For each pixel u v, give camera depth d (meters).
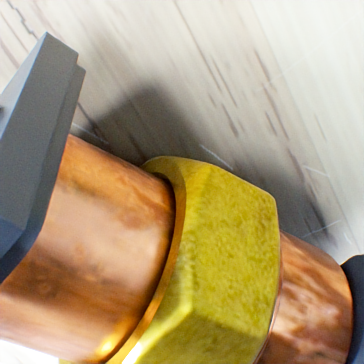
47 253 0.076
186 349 0.080
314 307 0.094
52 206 0.077
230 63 0.103
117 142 0.107
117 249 0.080
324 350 0.094
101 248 0.079
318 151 0.115
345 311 0.097
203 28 0.099
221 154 0.112
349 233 0.127
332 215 0.123
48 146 0.065
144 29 0.097
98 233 0.079
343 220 0.125
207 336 0.080
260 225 0.090
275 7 0.099
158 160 0.100
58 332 0.081
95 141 0.106
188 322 0.078
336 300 0.097
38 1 0.093
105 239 0.079
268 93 0.107
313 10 0.100
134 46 0.099
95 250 0.079
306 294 0.094
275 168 0.115
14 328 0.080
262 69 0.104
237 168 0.114
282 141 0.112
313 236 0.125
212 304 0.079
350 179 0.119
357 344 0.098
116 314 0.081
